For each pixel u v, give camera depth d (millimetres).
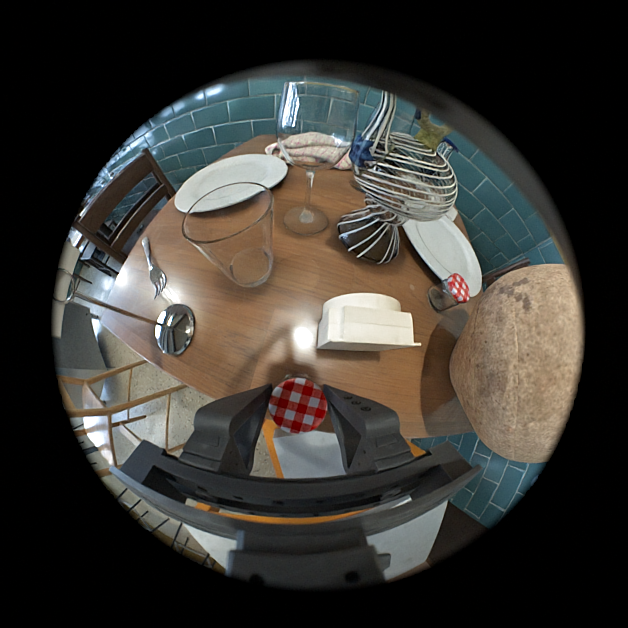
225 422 54
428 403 177
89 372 343
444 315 212
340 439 88
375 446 55
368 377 175
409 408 172
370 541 98
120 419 541
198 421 51
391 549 88
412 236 213
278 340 170
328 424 157
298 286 187
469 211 378
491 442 69
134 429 565
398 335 108
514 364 60
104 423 179
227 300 171
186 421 699
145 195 278
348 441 85
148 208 294
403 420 168
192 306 163
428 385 183
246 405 74
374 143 66
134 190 416
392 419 64
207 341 158
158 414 661
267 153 253
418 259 229
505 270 344
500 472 205
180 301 162
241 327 167
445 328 207
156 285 159
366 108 183
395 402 172
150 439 588
